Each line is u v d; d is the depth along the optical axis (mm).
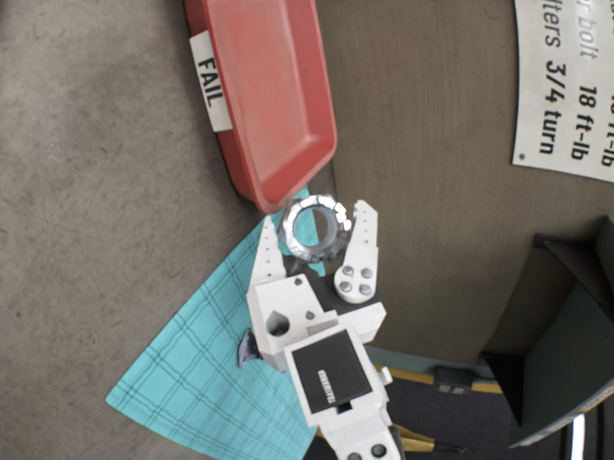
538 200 279
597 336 201
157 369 154
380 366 729
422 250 411
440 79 260
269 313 127
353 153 367
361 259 146
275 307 130
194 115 167
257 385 272
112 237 125
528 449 1058
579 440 1412
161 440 149
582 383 198
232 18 170
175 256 169
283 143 267
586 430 2167
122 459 112
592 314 228
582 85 170
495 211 319
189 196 175
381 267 469
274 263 157
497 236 337
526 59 194
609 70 136
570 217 263
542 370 336
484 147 281
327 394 90
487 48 213
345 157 376
